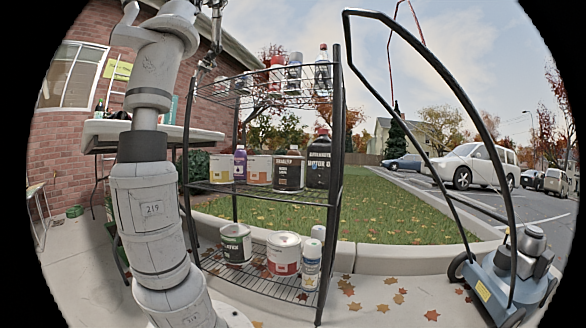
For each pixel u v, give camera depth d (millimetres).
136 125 200
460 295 459
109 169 1282
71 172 623
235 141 875
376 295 636
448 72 181
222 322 361
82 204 804
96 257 408
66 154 512
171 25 158
